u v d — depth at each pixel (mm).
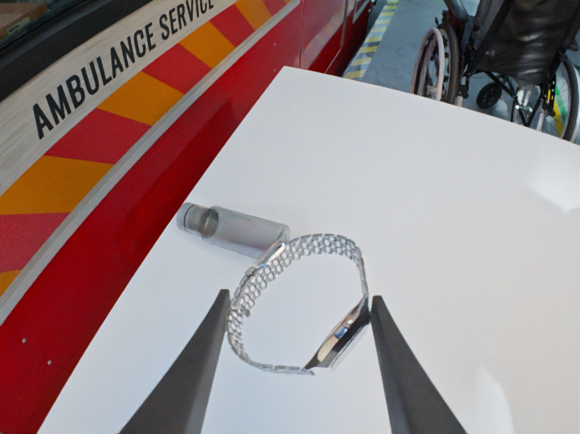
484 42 1234
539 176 435
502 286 332
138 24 694
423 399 100
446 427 90
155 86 817
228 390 269
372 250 355
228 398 265
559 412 253
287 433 250
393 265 345
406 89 2234
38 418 702
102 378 267
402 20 2990
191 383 105
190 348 119
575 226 384
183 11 814
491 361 285
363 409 262
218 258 344
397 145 457
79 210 706
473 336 300
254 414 258
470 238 368
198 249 349
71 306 751
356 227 373
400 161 438
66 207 667
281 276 334
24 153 540
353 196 399
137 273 330
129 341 289
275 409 261
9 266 564
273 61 1447
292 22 1503
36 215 599
